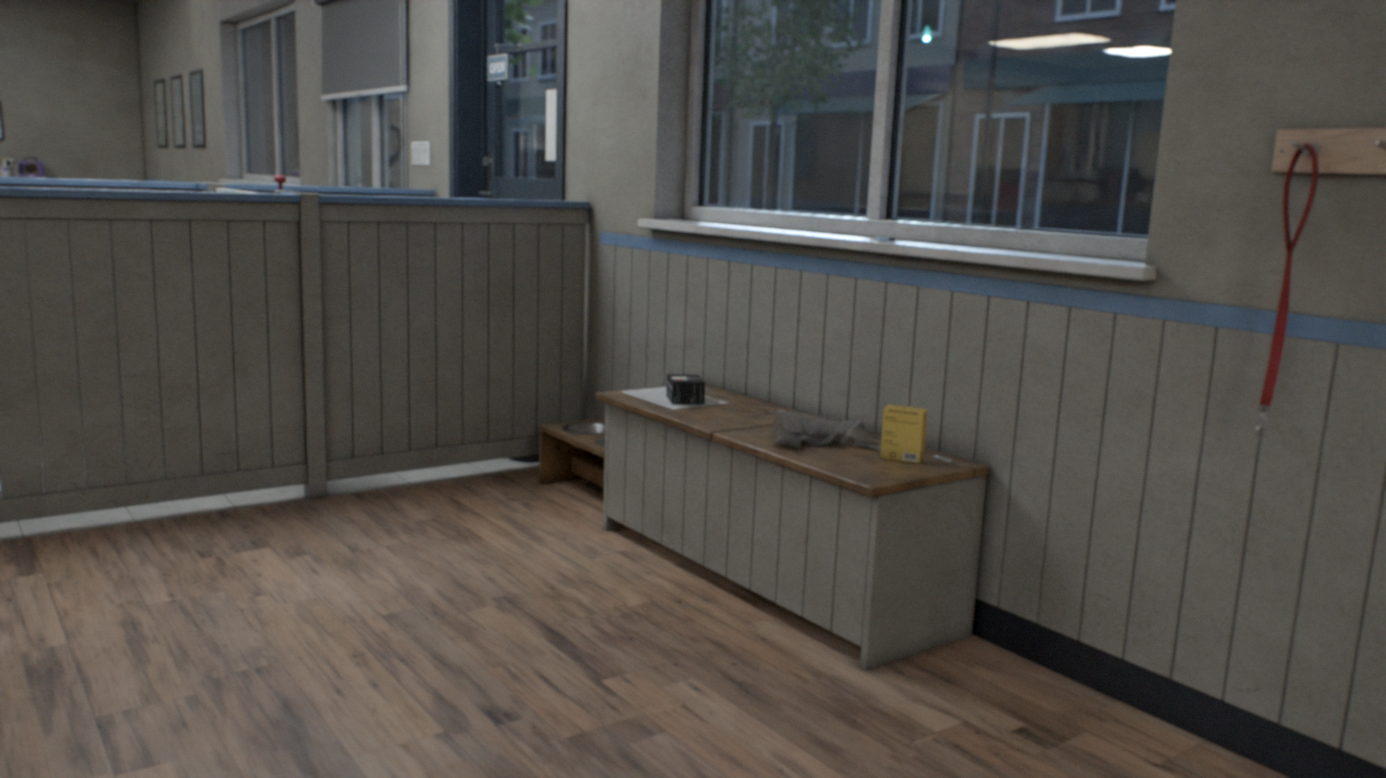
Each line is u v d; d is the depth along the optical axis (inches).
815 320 125.16
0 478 125.01
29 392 125.12
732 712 91.77
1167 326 90.18
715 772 82.35
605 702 92.62
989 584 107.63
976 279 105.83
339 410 146.97
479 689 94.04
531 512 143.76
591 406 168.87
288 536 130.73
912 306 112.90
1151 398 91.87
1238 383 85.73
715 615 112.12
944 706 94.35
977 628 109.41
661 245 149.25
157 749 82.43
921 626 104.48
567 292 164.49
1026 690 98.02
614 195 158.49
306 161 275.44
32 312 123.89
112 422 130.79
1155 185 90.28
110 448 131.17
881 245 113.40
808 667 100.91
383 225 146.02
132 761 80.66
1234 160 84.79
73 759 80.61
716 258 139.39
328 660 98.40
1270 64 82.00
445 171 206.42
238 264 136.05
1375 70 76.26
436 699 91.96
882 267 115.87
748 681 97.59
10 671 93.89
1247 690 87.16
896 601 101.63
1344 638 80.81
